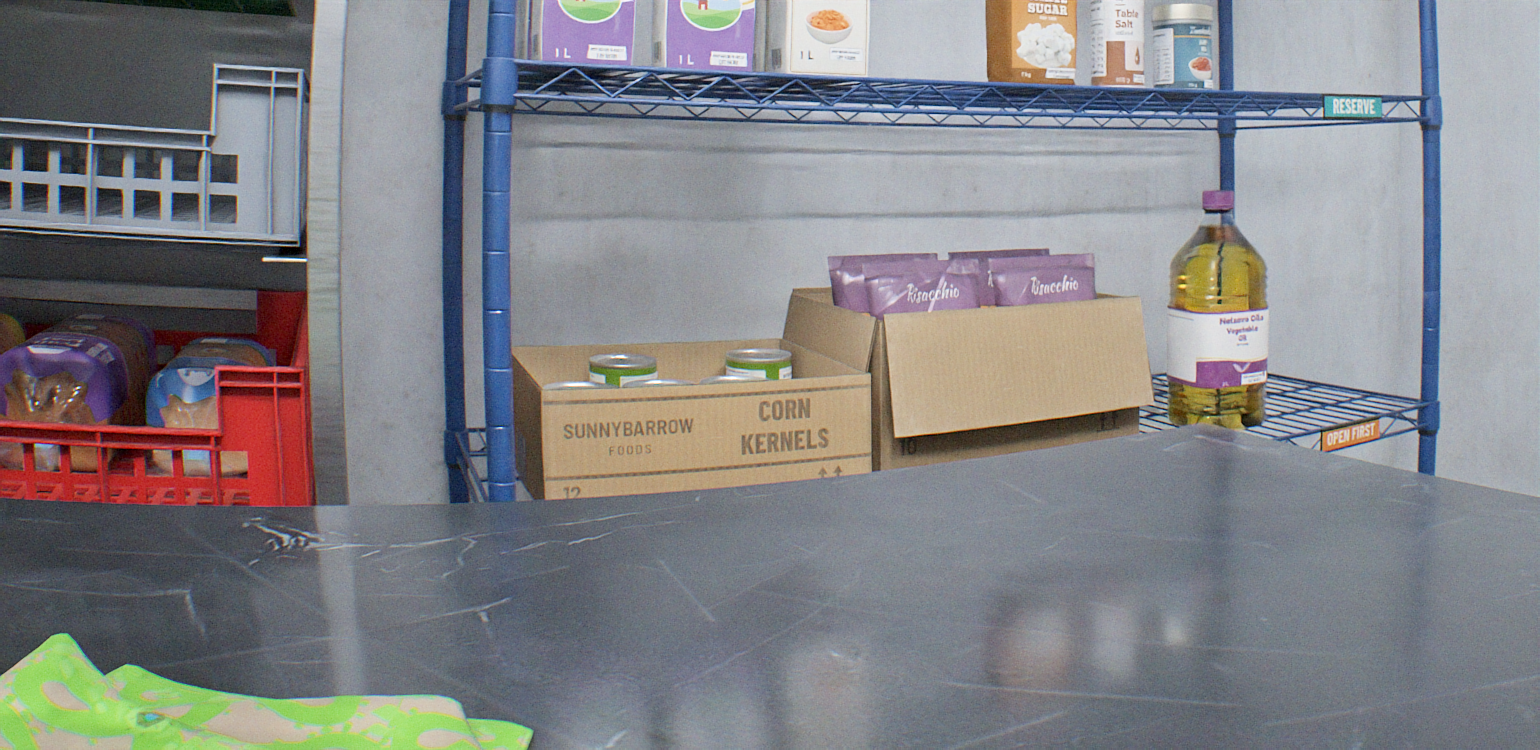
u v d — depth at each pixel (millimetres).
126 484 699
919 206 1698
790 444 1111
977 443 1263
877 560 574
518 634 440
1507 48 2018
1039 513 661
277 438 761
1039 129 1814
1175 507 668
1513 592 485
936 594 525
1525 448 1889
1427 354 1526
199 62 1231
